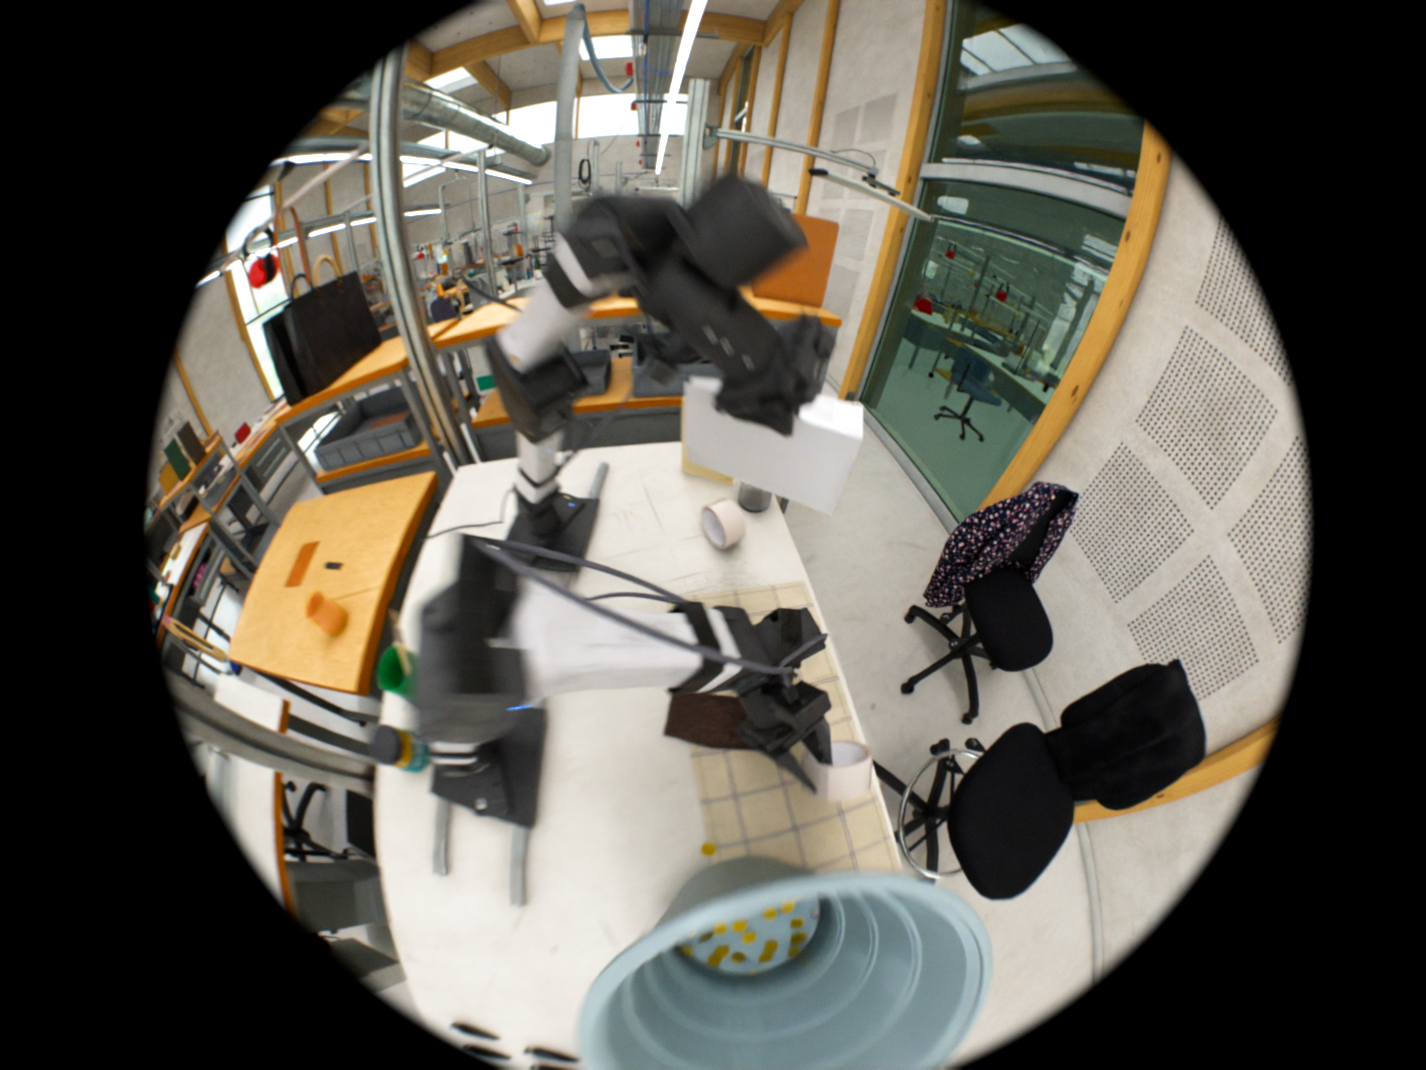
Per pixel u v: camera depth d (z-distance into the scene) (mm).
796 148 852
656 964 159
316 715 669
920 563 1735
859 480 2152
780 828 377
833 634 1419
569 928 224
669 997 121
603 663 186
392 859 191
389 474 867
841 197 2123
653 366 294
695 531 737
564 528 671
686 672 249
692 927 113
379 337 753
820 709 284
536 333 270
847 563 1687
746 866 266
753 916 273
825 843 359
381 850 192
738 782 423
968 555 1057
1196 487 421
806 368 225
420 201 4104
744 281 175
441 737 141
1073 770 421
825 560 1686
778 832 372
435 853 230
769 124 2647
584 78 3025
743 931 254
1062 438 1046
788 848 355
